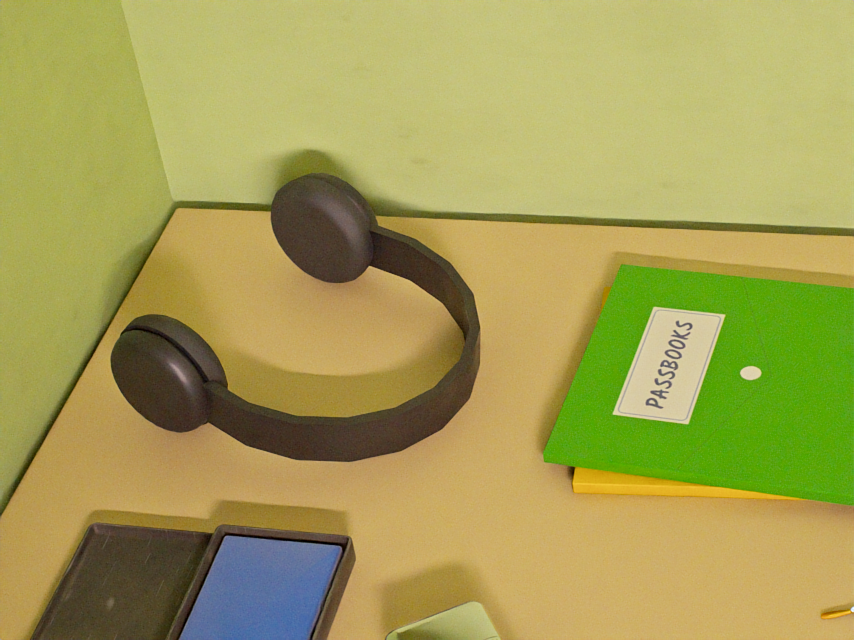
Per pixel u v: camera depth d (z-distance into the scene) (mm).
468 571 934
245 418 995
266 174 1206
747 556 917
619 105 1107
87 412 1067
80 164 1107
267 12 1126
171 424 1027
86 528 994
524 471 983
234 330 1107
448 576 933
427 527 961
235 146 1198
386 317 1098
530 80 1111
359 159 1180
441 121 1146
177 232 1192
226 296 1134
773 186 1117
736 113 1091
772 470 940
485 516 962
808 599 891
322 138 1177
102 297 1146
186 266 1163
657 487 953
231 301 1129
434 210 1191
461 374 1010
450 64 1118
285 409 1047
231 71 1161
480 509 966
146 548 972
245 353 1089
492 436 1007
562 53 1094
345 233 1086
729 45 1063
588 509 956
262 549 945
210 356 1007
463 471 989
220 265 1159
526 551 939
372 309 1105
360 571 943
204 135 1198
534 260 1121
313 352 1082
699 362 1010
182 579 951
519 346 1062
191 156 1212
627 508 953
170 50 1162
